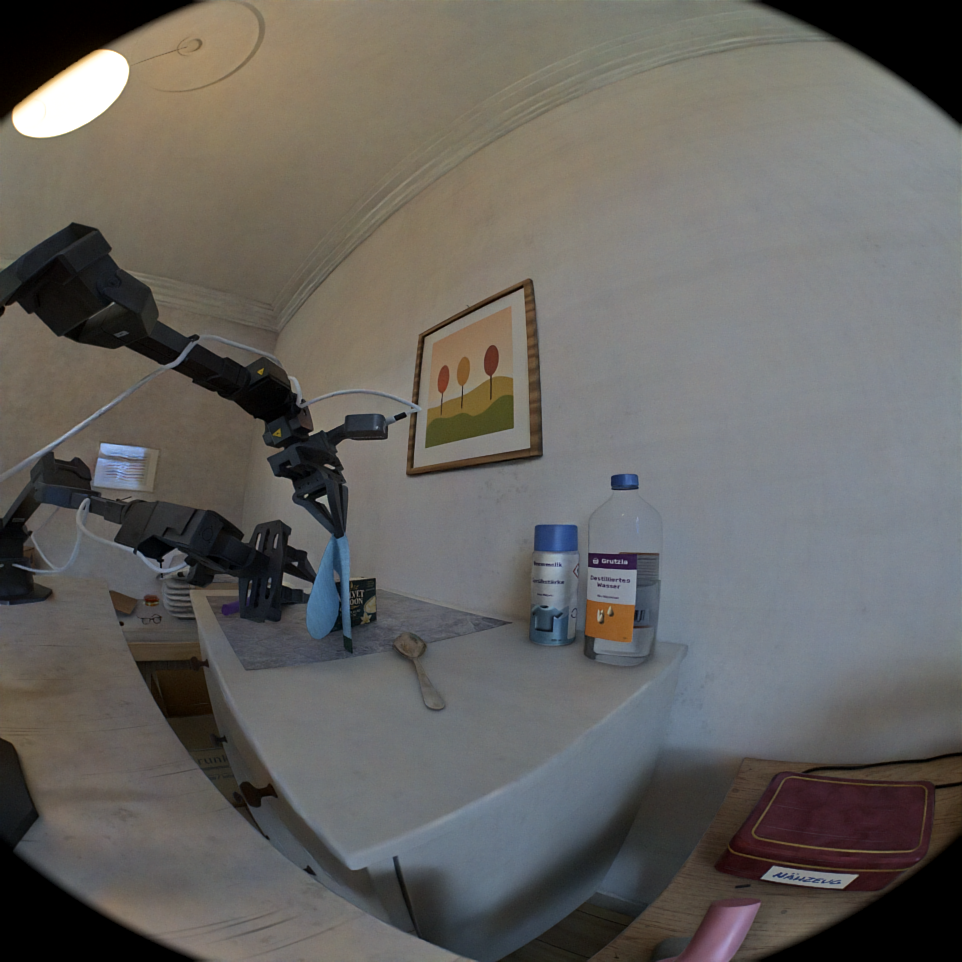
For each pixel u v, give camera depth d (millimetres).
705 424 461
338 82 615
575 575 476
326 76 558
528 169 811
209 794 112
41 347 1338
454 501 807
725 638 390
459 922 93
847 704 237
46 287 107
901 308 237
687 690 403
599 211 616
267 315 2650
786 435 378
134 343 210
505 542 689
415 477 923
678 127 439
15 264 67
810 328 347
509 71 617
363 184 1398
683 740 377
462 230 991
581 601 558
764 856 80
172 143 691
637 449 533
